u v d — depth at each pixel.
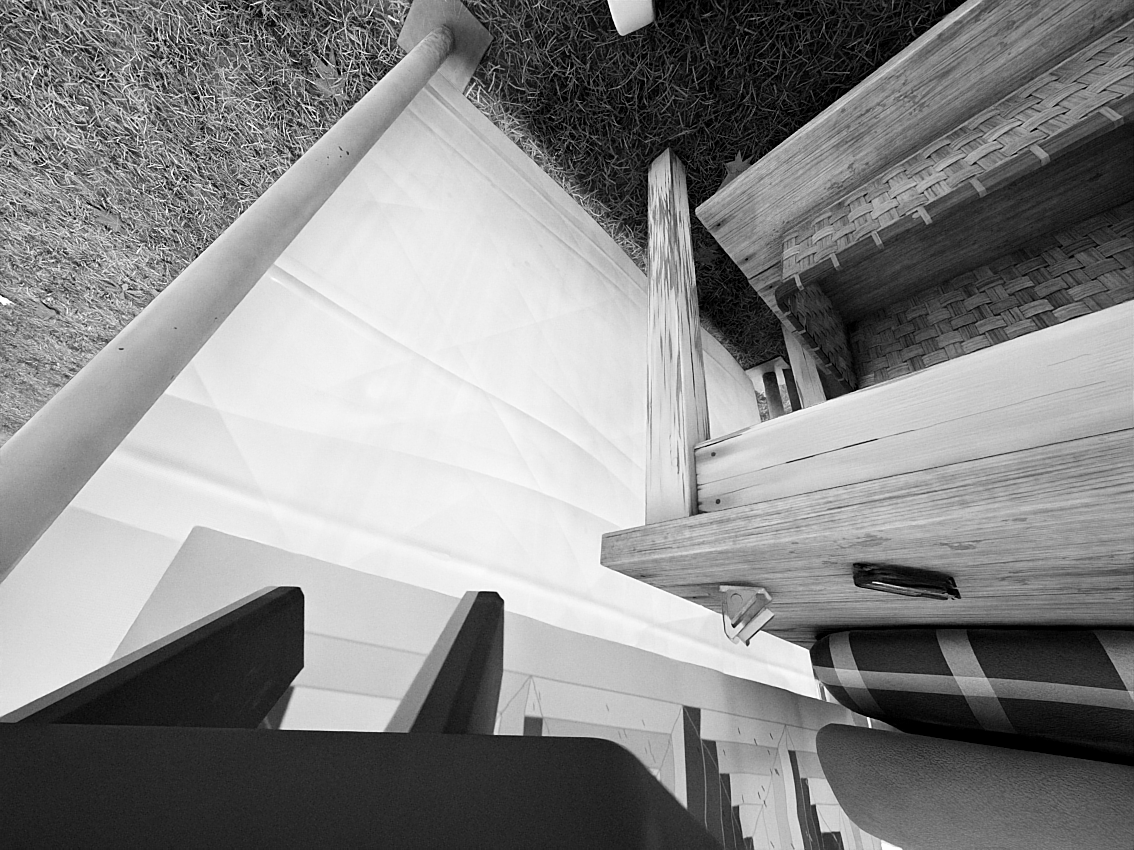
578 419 0.585
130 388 0.252
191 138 0.866
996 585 0.270
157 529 0.275
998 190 0.559
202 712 0.066
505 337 0.559
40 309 1.441
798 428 0.329
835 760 0.374
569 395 0.592
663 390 0.454
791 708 0.549
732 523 0.290
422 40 0.615
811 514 0.254
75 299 1.374
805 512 0.257
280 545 0.318
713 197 0.635
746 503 0.333
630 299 0.838
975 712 0.352
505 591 0.416
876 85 0.492
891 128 0.524
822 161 0.565
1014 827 0.291
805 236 0.609
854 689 0.405
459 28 0.655
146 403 0.261
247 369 0.342
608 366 0.688
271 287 0.377
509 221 0.664
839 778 0.369
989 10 0.431
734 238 0.673
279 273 0.387
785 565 0.297
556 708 0.335
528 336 0.588
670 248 0.582
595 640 0.379
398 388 0.432
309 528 0.334
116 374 0.248
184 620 0.210
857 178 0.576
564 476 0.526
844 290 0.716
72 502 0.252
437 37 0.626
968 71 0.471
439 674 0.060
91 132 0.886
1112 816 0.261
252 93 0.774
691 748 0.410
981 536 0.216
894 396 0.287
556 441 0.540
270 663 0.083
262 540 0.311
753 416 1.088
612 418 0.643
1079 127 0.386
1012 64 0.461
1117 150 0.506
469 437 0.462
